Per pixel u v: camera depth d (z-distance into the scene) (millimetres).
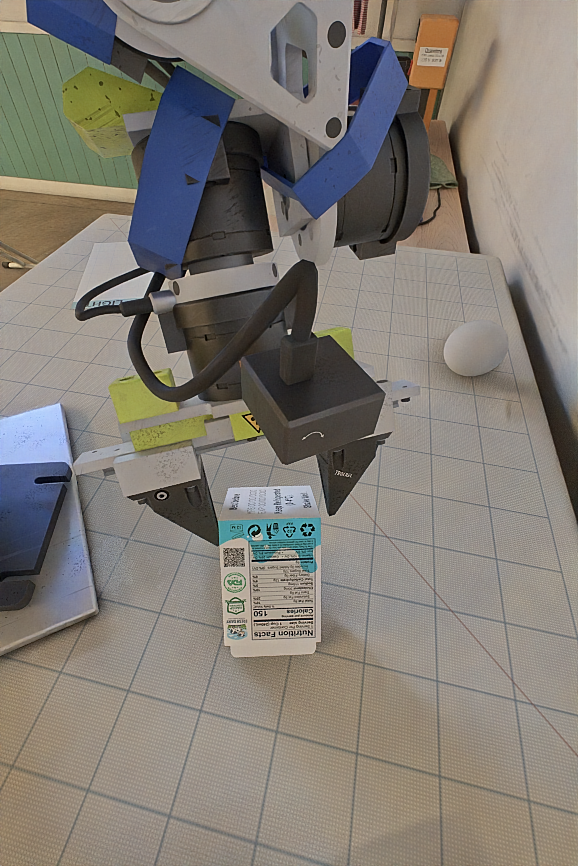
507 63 1014
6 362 491
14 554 310
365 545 341
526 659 286
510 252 753
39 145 3017
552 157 639
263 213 194
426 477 388
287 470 391
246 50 135
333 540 343
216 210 178
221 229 181
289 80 188
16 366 486
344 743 253
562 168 596
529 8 907
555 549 341
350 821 230
